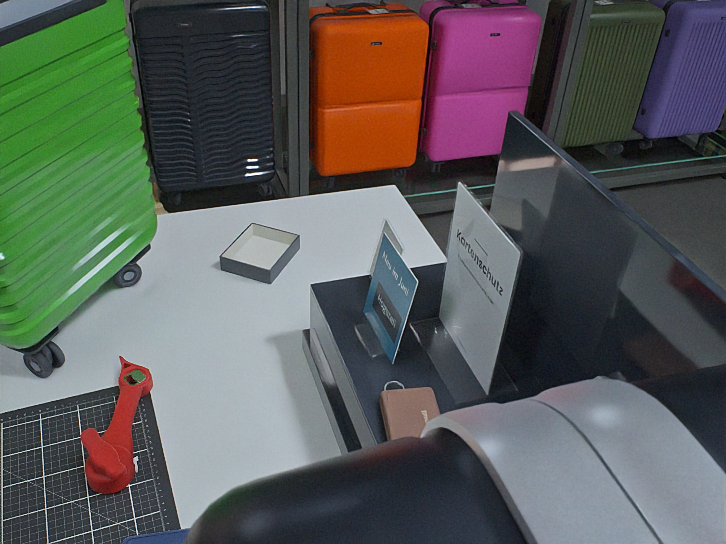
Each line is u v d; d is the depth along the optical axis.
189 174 2.797
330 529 0.181
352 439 0.875
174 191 2.826
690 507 0.184
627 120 3.353
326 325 0.918
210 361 1.036
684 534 0.179
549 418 0.214
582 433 0.207
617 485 0.191
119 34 0.931
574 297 0.733
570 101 3.161
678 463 0.196
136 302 1.137
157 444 0.905
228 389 0.993
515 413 0.216
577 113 3.217
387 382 0.834
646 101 3.407
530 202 0.790
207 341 1.070
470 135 3.116
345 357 0.865
